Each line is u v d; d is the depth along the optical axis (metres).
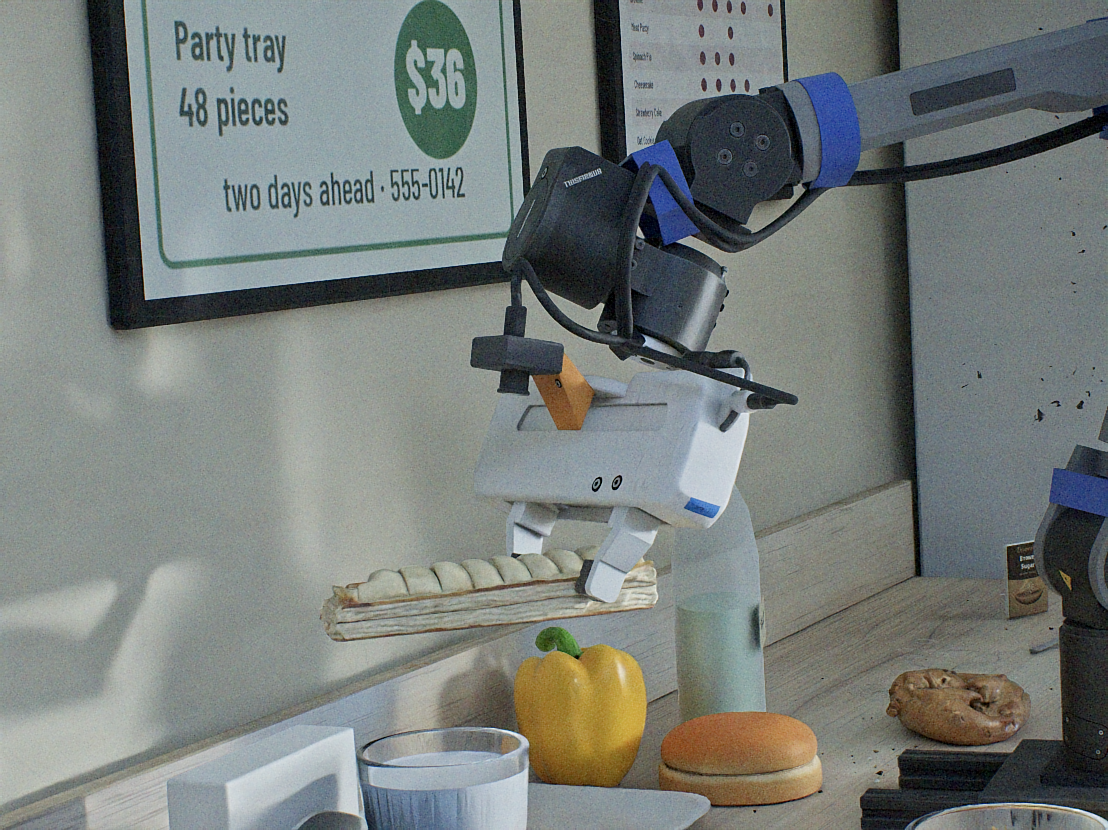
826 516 2.069
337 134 1.469
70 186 1.276
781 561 1.985
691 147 1.276
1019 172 2.230
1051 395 2.239
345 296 1.477
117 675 1.309
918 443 2.305
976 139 2.246
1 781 1.228
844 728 1.663
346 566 1.503
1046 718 1.659
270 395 1.433
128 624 1.317
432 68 1.565
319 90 1.452
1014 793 1.364
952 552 2.301
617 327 1.280
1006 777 1.400
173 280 1.328
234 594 1.401
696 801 1.440
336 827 1.180
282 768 1.154
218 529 1.388
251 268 1.391
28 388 1.247
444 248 1.577
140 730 1.326
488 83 1.627
